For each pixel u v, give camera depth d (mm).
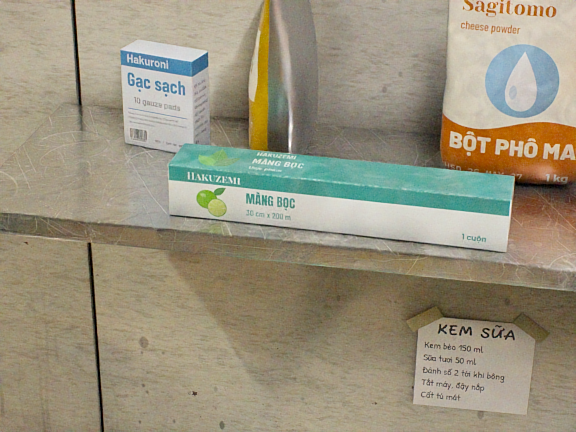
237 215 1069
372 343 1391
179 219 1076
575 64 1084
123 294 1426
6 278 1447
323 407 1442
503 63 1096
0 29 1306
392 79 1248
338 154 1209
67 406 1515
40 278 1438
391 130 1267
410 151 1218
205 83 1190
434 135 1256
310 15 1172
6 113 1350
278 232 1056
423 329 1365
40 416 1530
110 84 1310
